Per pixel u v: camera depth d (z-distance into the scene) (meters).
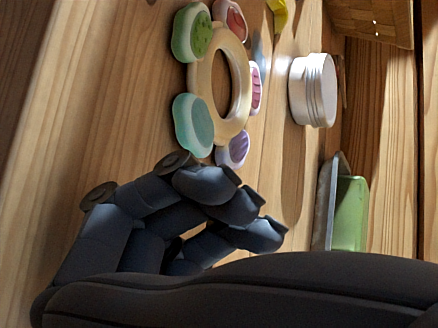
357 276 0.052
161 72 0.193
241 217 0.121
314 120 0.370
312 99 0.358
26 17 0.142
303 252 0.061
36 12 0.141
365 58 0.628
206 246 0.138
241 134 0.249
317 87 0.354
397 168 0.562
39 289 0.130
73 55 0.144
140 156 0.178
